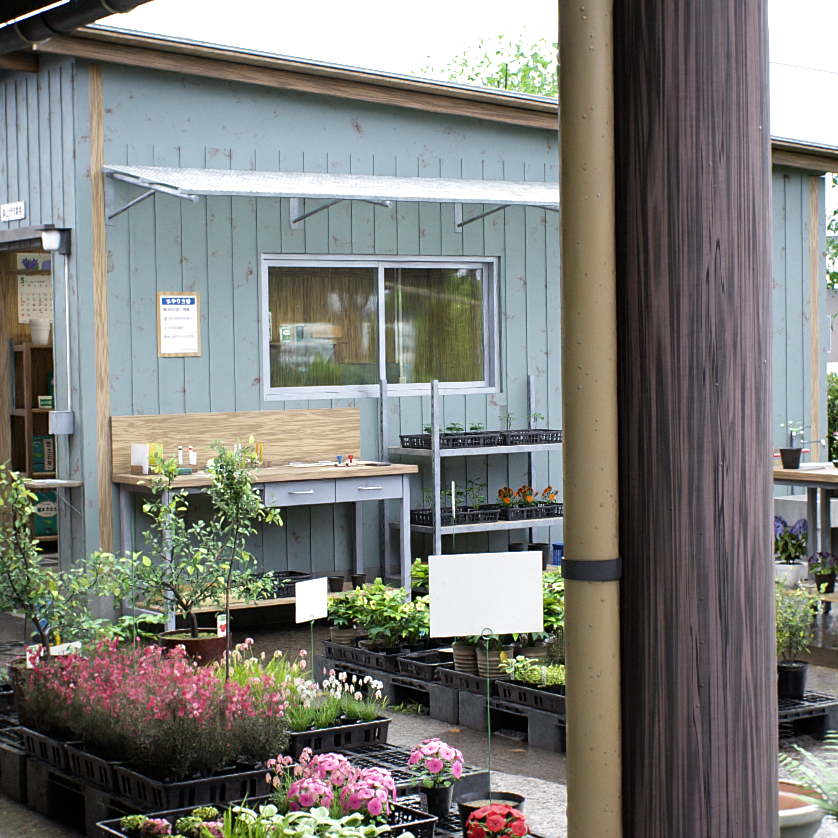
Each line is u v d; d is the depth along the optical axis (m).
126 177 9.783
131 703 6.223
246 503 6.440
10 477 11.161
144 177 9.516
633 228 2.506
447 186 11.148
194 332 10.269
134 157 10.062
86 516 9.962
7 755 6.555
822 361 12.835
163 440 10.171
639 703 2.528
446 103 10.945
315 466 10.386
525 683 7.353
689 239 2.477
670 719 2.505
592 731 2.501
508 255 11.390
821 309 12.818
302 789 5.251
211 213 10.316
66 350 10.070
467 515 10.699
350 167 10.783
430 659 8.254
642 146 2.491
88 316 9.941
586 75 2.467
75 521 10.065
